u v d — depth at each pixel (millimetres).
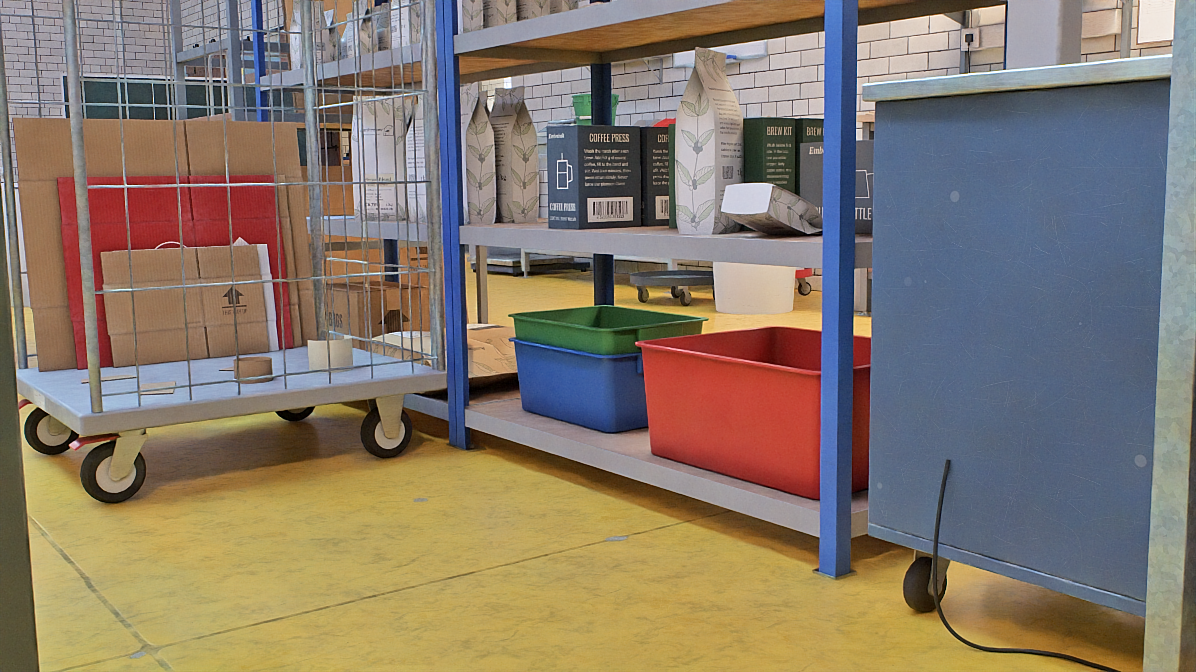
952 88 1526
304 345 3162
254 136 3104
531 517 2241
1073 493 1454
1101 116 1381
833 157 1791
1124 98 1357
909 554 1989
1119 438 1399
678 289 6284
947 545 1617
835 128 1783
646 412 2540
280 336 3098
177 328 2922
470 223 2866
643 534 2123
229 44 3674
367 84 3812
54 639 1671
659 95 7520
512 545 2071
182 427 3125
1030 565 1512
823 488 1869
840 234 1796
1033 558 1508
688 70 7277
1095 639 1615
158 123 2961
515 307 5962
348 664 1569
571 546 2060
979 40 5498
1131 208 1362
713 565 1947
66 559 2030
